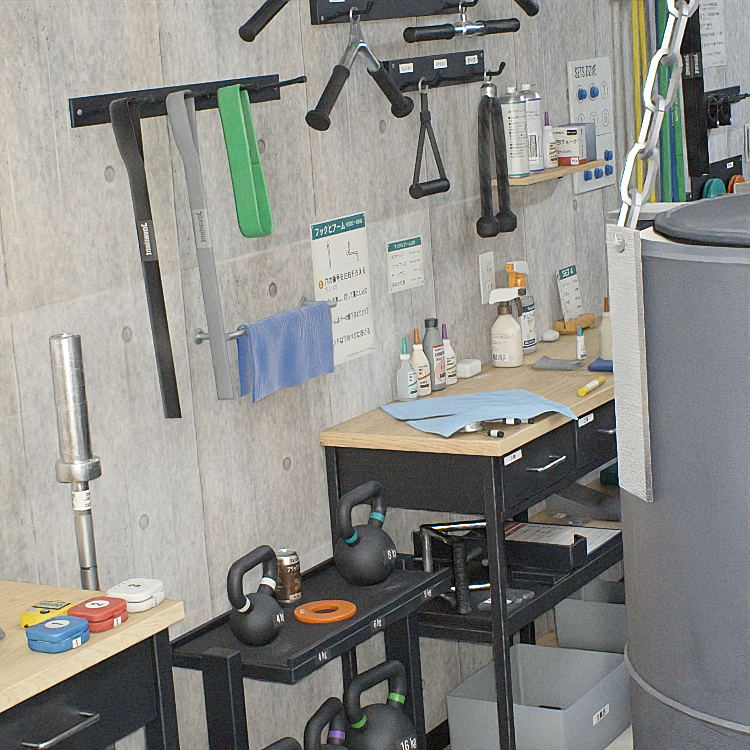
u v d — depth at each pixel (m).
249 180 3.581
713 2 5.793
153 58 3.473
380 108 4.158
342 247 4.039
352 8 3.929
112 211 3.388
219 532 3.699
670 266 1.082
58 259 3.268
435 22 4.352
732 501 1.074
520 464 3.897
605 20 5.140
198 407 3.627
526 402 4.107
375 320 4.171
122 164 3.407
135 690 2.807
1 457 3.163
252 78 3.729
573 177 4.997
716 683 1.108
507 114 4.555
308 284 3.938
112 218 3.388
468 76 4.300
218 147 3.653
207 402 3.651
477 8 4.521
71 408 3.033
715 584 1.095
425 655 4.413
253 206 3.585
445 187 4.264
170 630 3.575
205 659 3.356
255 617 3.406
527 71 4.755
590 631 4.739
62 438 3.049
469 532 4.559
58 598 2.909
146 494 3.499
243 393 3.652
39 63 3.210
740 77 6.020
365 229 4.117
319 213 3.964
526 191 4.773
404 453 3.916
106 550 3.406
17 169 3.172
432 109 4.354
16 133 3.167
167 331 3.365
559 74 4.910
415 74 4.242
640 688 1.190
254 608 3.412
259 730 3.840
